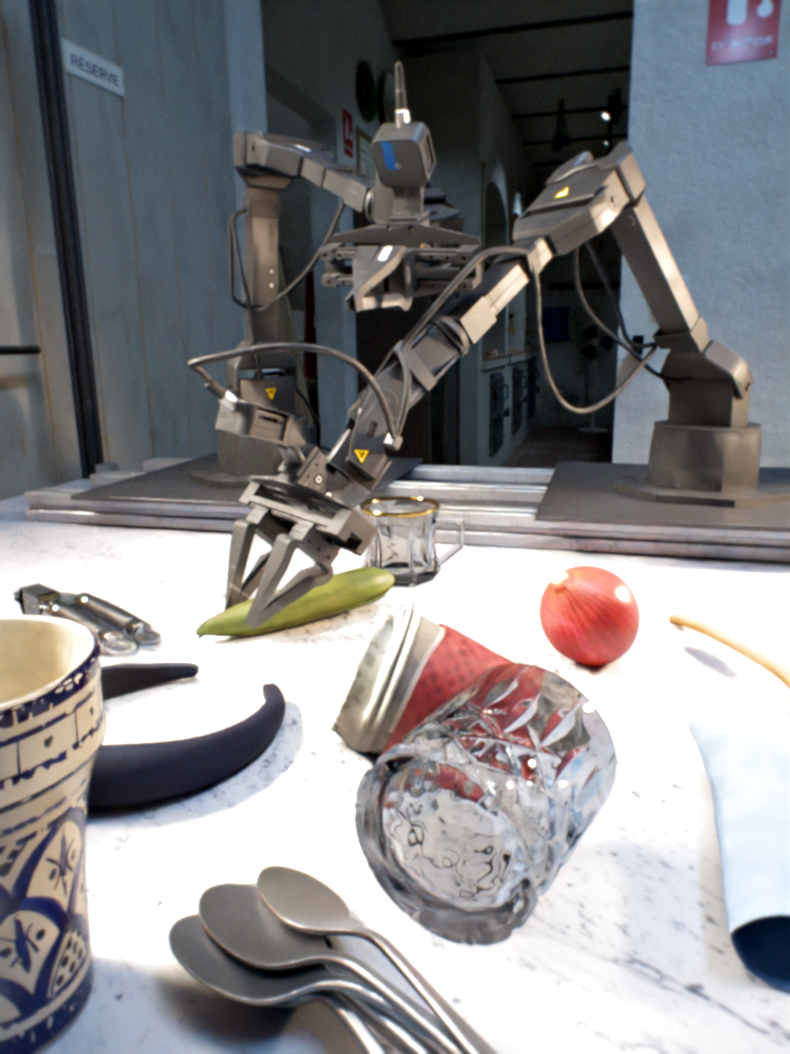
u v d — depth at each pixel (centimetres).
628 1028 26.2
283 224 521.5
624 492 93.2
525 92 576.2
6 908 23.6
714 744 39.1
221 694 51.7
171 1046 25.8
